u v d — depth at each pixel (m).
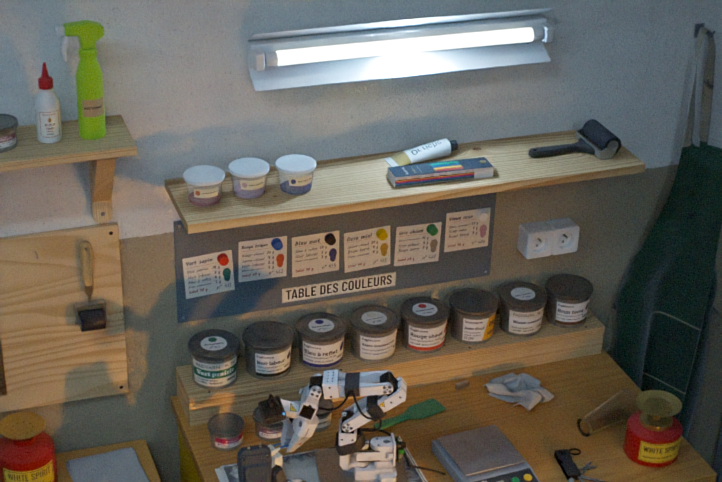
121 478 2.853
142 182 2.725
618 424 2.903
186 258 2.830
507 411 2.941
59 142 2.520
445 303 3.024
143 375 2.929
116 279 2.786
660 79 3.028
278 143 2.787
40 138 2.512
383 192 2.707
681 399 3.347
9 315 2.742
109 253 2.755
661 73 3.021
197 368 2.844
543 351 3.092
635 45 2.965
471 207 3.008
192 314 2.896
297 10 2.669
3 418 2.792
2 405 2.830
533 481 2.686
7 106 2.561
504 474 2.694
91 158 2.492
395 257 3.000
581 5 2.875
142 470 2.882
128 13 2.559
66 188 2.677
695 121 3.113
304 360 2.936
